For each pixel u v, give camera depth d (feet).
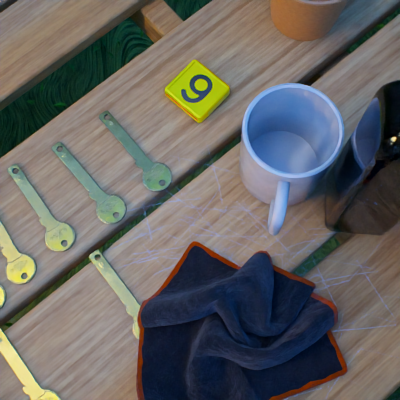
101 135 2.082
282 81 2.130
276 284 1.915
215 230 1.996
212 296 1.766
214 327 1.823
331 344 1.889
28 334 1.913
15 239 1.991
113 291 1.946
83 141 2.076
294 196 1.902
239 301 1.822
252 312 1.801
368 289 1.945
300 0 1.897
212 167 2.053
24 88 3.218
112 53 4.854
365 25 2.192
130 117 2.098
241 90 2.122
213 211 2.012
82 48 3.297
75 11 3.282
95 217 2.008
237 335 1.786
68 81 4.793
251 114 1.798
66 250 1.981
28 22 3.266
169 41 2.171
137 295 1.943
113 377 1.879
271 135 2.062
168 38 2.174
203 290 1.776
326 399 1.861
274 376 1.862
